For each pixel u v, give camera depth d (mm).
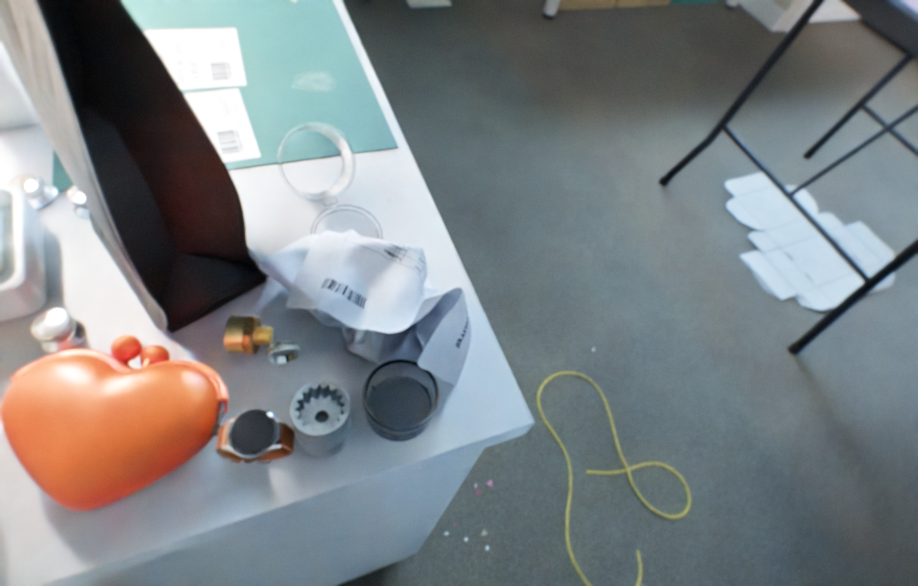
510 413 378
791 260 1602
